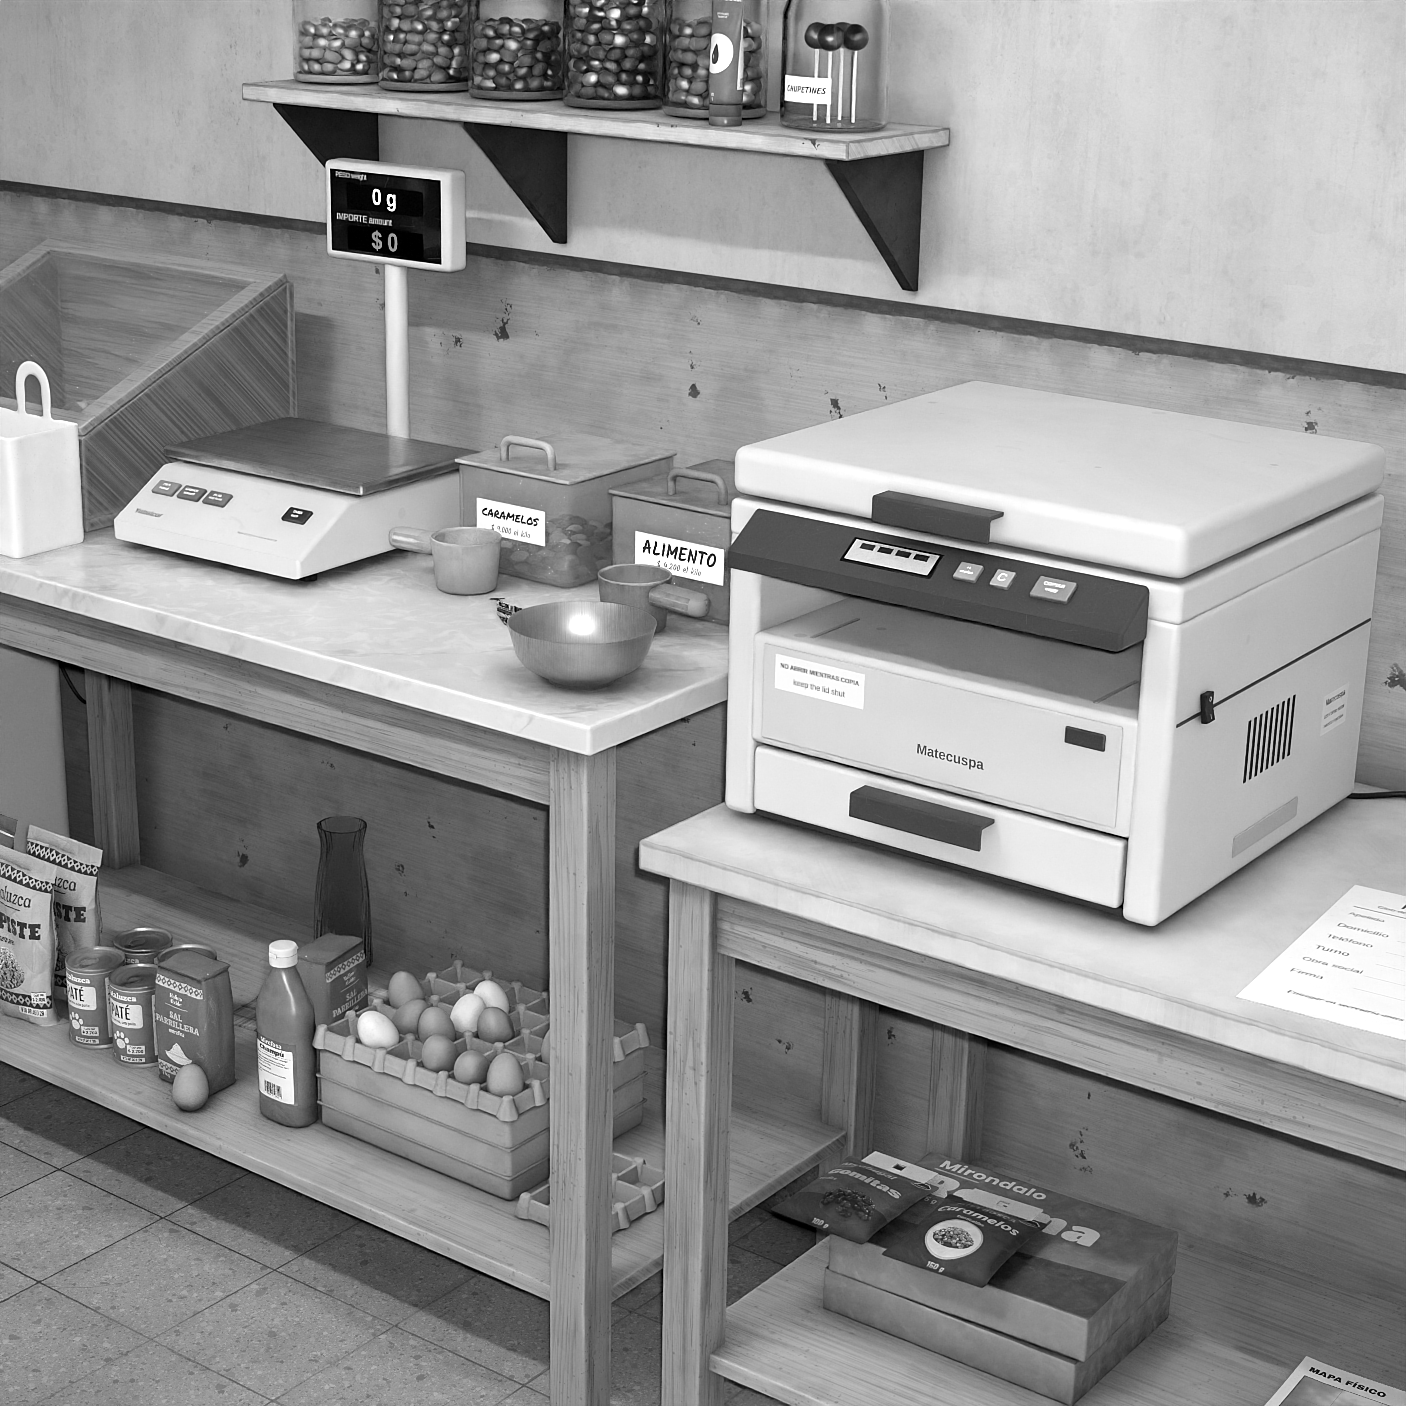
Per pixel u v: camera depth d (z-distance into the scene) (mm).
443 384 3297
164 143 3498
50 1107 3532
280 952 3016
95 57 3539
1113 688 2302
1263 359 2614
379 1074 2993
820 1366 2614
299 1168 2981
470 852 3477
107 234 3611
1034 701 2276
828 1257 2817
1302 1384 2589
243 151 3412
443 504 3066
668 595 2710
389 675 2610
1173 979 2181
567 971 2591
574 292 3132
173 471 3067
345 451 3079
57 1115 3510
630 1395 2907
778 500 2417
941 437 2459
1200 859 2308
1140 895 2258
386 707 2676
